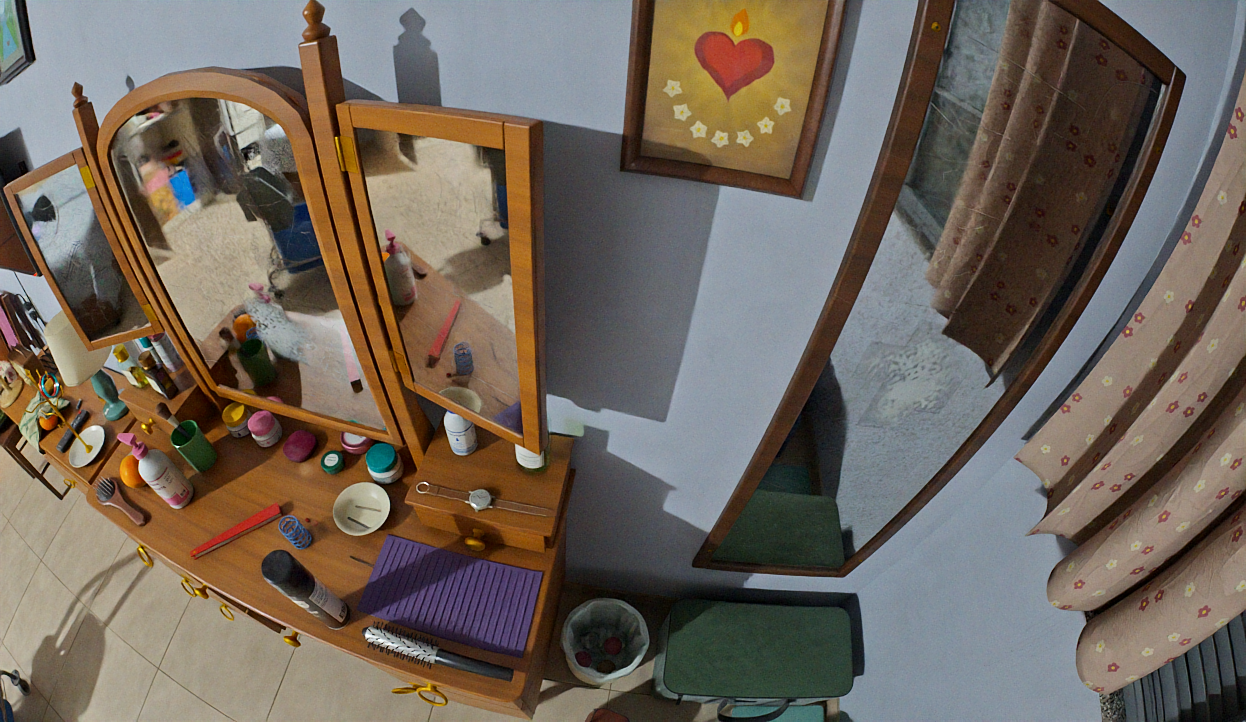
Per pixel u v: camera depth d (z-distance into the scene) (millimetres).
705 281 585
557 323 675
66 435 921
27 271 743
